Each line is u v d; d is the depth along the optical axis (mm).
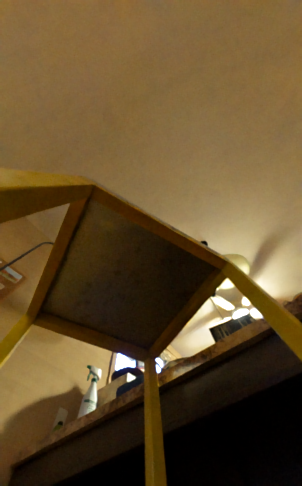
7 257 1390
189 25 1342
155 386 490
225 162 1735
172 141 1644
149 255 450
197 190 1831
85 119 1549
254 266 2233
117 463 764
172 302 514
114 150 1654
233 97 1531
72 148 1633
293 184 1847
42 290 442
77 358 1336
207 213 1933
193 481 576
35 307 462
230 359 522
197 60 1424
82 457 600
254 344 510
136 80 1458
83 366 1335
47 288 440
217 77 1472
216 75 1467
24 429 868
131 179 1762
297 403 553
